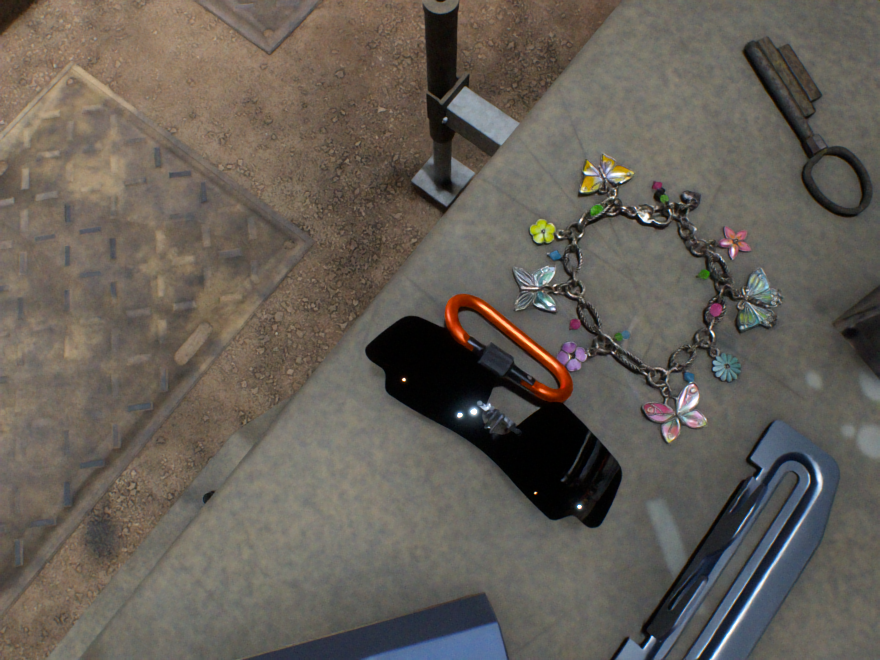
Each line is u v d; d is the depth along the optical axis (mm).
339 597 360
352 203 1937
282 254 1898
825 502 363
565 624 357
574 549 365
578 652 354
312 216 1928
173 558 366
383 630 321
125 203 1934
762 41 428
